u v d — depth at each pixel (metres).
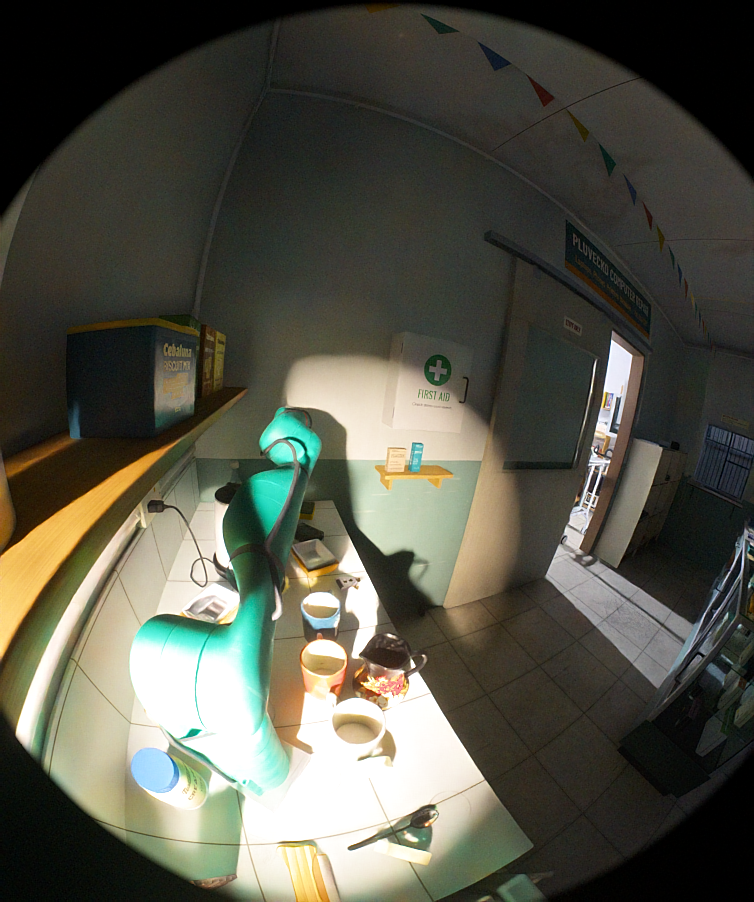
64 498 0.106
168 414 0.275
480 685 1.157
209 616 0.491
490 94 0.475
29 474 0.111
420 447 1.176
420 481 1.341
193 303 0.722
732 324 1.264
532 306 1.204
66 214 0.105
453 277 1.067
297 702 0.381
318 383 1.027
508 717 0.963
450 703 1.057
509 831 0.165
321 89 0.505
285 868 0.099
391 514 1.342
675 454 2.309
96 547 0.097
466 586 1.688
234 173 0.607
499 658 1.328
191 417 0.360
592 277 1.345
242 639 0.166
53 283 0.141
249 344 0.885
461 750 0.319
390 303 1.018
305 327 0.939
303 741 0.312
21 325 0.111
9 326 0.093
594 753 0.675
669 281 1.354
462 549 1.560
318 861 0.120
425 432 1.266
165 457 0.211
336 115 0.609
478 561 1.643
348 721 0.353
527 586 1.977
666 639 1.262
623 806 0.352
